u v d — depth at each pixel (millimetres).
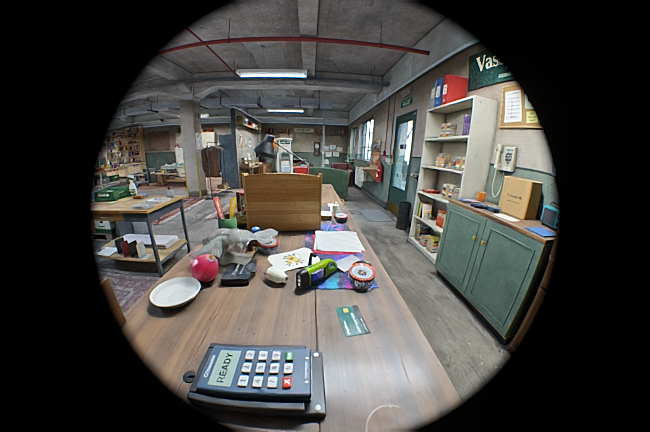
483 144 1838
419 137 3325
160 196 2225
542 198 1332
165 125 9317
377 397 278
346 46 3546
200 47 3333
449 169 2168
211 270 523
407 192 3786
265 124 9737
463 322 1531
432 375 308
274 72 3577
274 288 534
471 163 1889
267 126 9772
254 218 879
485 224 1498
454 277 1844
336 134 9915
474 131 1795
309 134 10012
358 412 256
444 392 275
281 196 867
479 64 1845
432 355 347
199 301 465
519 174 1560
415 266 2397
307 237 857
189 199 5241
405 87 3754
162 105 5814
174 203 2150
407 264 2440
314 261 663
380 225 3767
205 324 400
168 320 396
